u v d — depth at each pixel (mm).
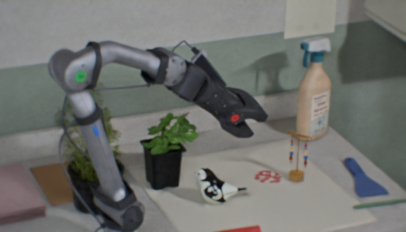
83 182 2479
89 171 2527
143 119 2852
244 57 2929
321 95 2857
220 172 2734
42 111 2763
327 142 2899
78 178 2485
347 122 3151
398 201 2603
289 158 2698
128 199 2312
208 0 2818
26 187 2593
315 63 2830
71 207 2564
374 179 2722
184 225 2502
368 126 3187
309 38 2985
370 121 3182
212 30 2858
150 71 2266
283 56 2976
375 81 3131
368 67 3101
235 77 2944
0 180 2620
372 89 3138
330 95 3089
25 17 2645
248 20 2888
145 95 2859
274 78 2993
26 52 2682
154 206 2577
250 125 2979
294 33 2957
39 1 2642
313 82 2833
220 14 2848
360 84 3114
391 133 3231
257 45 2930
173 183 2652
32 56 2692
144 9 2758
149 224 2504
